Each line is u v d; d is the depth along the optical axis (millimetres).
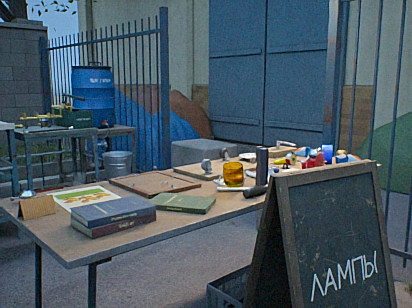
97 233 1010
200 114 7476
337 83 2399
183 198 1302
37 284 1359
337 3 2295
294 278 1220
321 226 1312
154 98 7390
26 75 5831
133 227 1087
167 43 3626
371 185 1467
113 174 3487
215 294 1852
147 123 5471
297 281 1225
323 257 1303
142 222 1107
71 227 1086
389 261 1467
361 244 1406
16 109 5799
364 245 1414
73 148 3500
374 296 1415
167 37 3617
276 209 1326
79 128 3077
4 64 5612
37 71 5929
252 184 1553
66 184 3427
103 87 3694
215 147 3436
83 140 3534
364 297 1387
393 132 2162
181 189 1445
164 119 3724
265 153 1465
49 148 5339
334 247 1334
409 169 4002
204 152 3360
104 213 1054
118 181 1533
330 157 1907
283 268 1489
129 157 3518
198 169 1740
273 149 2145
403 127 4197
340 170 1377
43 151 5135
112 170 3478
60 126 3246
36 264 1350
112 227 1039
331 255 1323
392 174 4120
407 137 4109
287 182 1244
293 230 1238
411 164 3998
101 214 1046
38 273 1355
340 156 1944
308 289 1255
